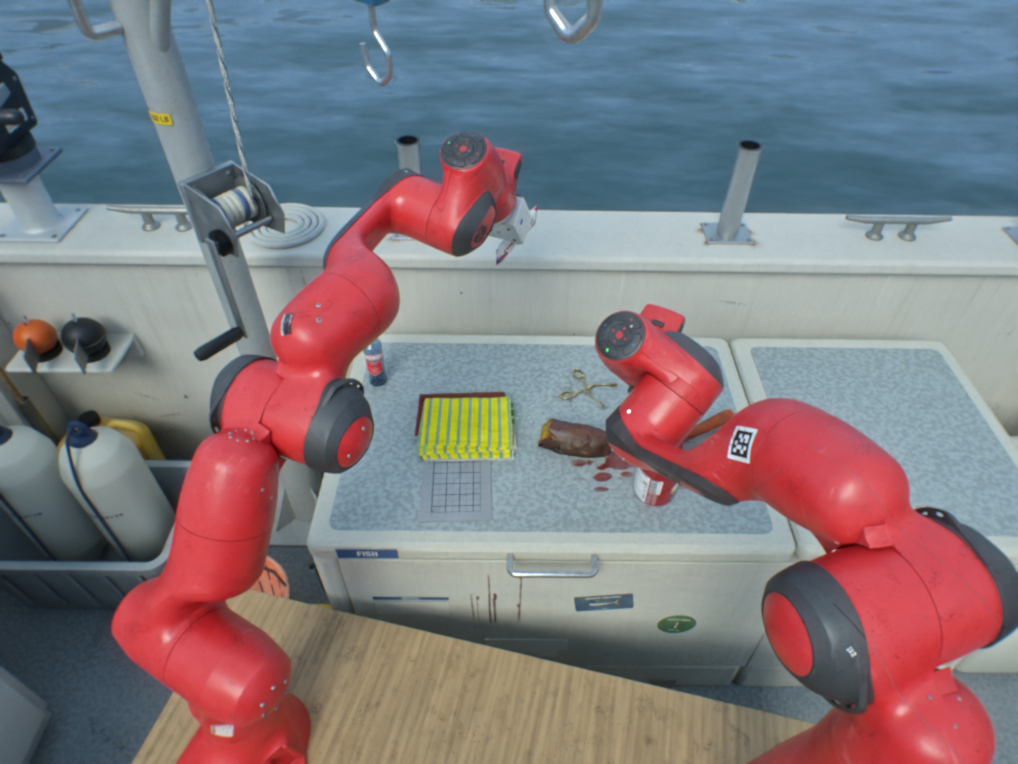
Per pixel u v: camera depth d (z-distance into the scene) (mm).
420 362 1521
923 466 1326
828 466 583
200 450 769
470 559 1222
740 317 1708
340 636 1220
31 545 1768
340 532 1201
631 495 1266
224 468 753
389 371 1498
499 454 1322
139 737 1523
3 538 1678
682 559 1207
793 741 710
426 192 1022
